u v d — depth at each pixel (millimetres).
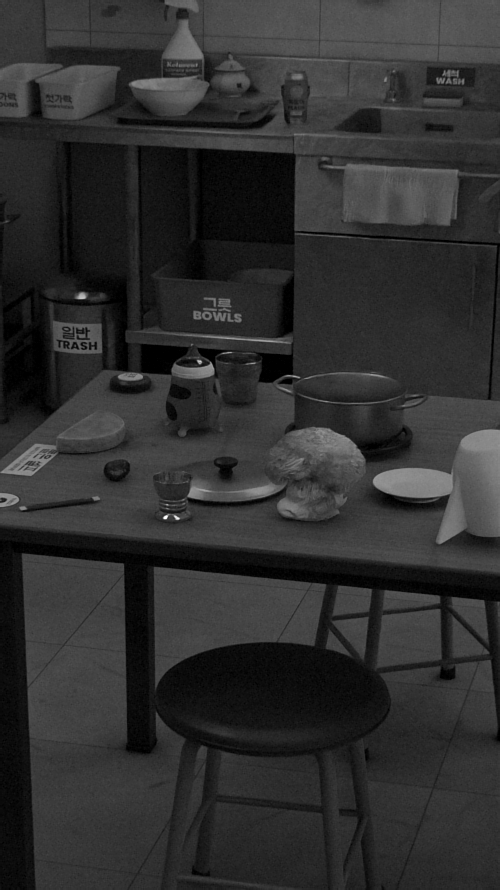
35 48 5528
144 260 5692
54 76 5031
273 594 4218
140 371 5140
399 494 2775
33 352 5692
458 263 4803
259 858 3200
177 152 5544
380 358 4945
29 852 2946
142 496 2779
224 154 5514
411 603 4178
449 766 3499
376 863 3043
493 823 3312
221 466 2798
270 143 4793
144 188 5608
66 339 5232
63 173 5567
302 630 4044
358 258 4859
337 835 2758
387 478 2817
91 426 2985
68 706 3710
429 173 4671
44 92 4933
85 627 4050
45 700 3733
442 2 5203
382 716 2765
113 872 3157
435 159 4710
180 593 4219
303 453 2640
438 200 4688
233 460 2806
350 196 4736
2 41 5543
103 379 3305
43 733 3606
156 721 3655
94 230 5693
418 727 3640
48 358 5296
